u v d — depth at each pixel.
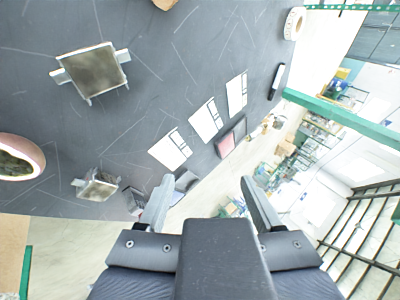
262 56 0.304
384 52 5.013
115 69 0.123
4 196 0.127
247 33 0.234
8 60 0.083
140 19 0.129
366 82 6.191
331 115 0.405
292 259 0.052
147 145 0.244
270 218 0.088
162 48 0.164
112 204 0.269
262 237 0.064
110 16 0.112
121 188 0.261
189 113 0.266
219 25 0.191
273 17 0.249
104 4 0.104
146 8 0.126
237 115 0.389
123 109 0.179
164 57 0.173
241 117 0.411
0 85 0.087
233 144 0.453
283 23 0.280
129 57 0.134
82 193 0.174
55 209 0.185
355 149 9.270
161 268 0.050
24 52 0.088
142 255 0.055
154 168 0.293
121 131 0.195
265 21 0.242
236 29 0.214
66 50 0.106
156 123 0.230
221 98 0.301
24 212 0.153
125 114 0.185
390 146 0.302
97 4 0.101
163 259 0.054
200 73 0.227
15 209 0.142
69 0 0.088
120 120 0.185
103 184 0.192
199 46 0.194
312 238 11.046
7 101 0.095
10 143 0.092
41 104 0.114
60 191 0.176
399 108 5.580
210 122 0.322
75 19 0.098
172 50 0.174
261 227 0.089
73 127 0.147
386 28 4.457
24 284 0.662
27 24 0.080
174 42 0.168
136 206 0.235
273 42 0.299
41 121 0.121
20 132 0.113
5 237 0.553
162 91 0.203
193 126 0.292
